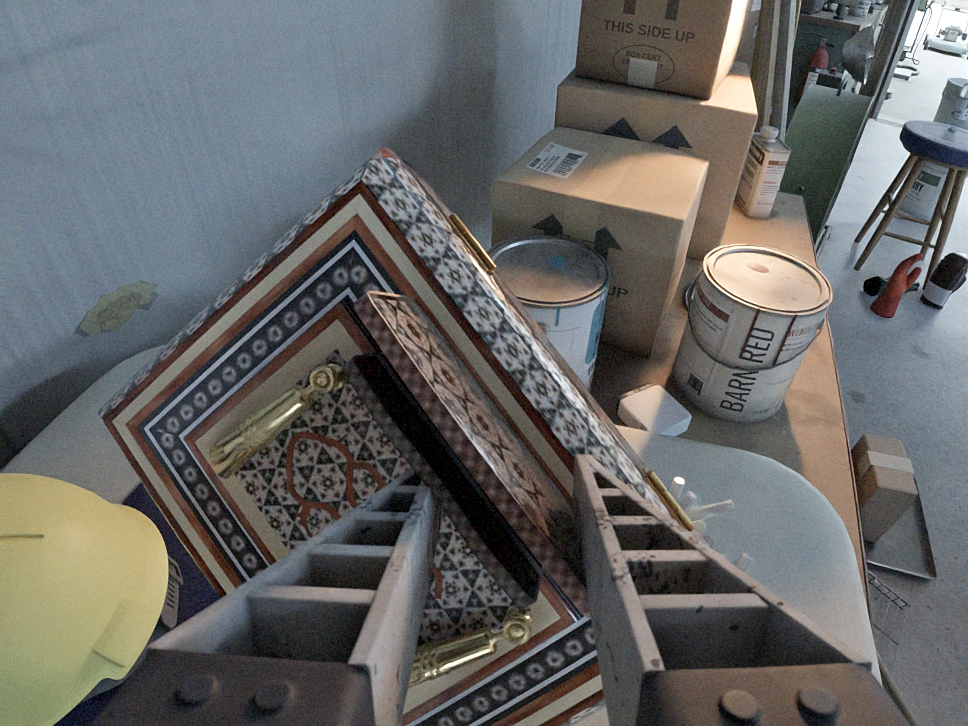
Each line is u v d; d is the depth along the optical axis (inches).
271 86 35.65
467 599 5.98
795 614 2.92
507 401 5.98
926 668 46.06
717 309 27.45
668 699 2.38
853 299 91.96
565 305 25.60
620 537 4.09
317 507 6.23
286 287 6.38
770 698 2.34
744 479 24.07
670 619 3.06
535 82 60.65
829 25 113.00
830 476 27.47
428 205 6.56
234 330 6.51
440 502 4.69
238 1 31.53
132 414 6.82
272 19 33.72
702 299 28.50
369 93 42.47
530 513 4.52
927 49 299.17
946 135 84.52
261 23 33.26
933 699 43.93
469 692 6.18
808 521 22.42
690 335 30.13
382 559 3.60
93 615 14.83
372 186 6.20
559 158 35.21
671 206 29.96
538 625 5.86
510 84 56.95
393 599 3.15
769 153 45.69
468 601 5.98
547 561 4.44
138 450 6.82
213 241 36.87
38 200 27.28
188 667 2.50
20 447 31.19
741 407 29.57
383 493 4.55
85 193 29.10
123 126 29.33
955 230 114.49
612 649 3.30
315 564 3.63
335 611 3.11
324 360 6.16
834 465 28.01
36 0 23.61
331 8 36.71
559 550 4.51
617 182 33.04
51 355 30.87
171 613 17.79
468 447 4.47
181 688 2.34
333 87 39.59
